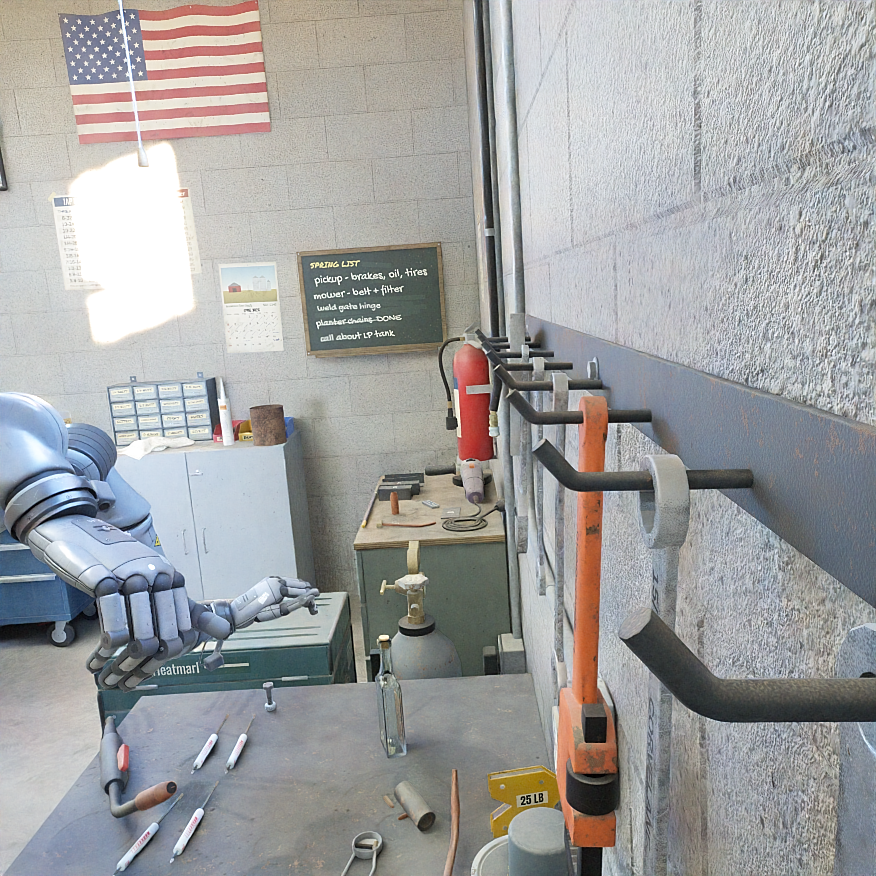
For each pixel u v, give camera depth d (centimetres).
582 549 47.8
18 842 241.3
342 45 366.7
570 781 47.8
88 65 369.3
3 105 374.2
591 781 47.0
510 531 197.2
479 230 326.1
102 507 70.9
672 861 52.9
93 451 111.8
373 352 386.9
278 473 362.1
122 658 56.9
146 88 370.8
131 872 98.8
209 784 115.3
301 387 396.8
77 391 399.0
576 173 72.9
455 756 117.6
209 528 367.6
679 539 30.3
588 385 62.4
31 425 62.0
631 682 61.9
